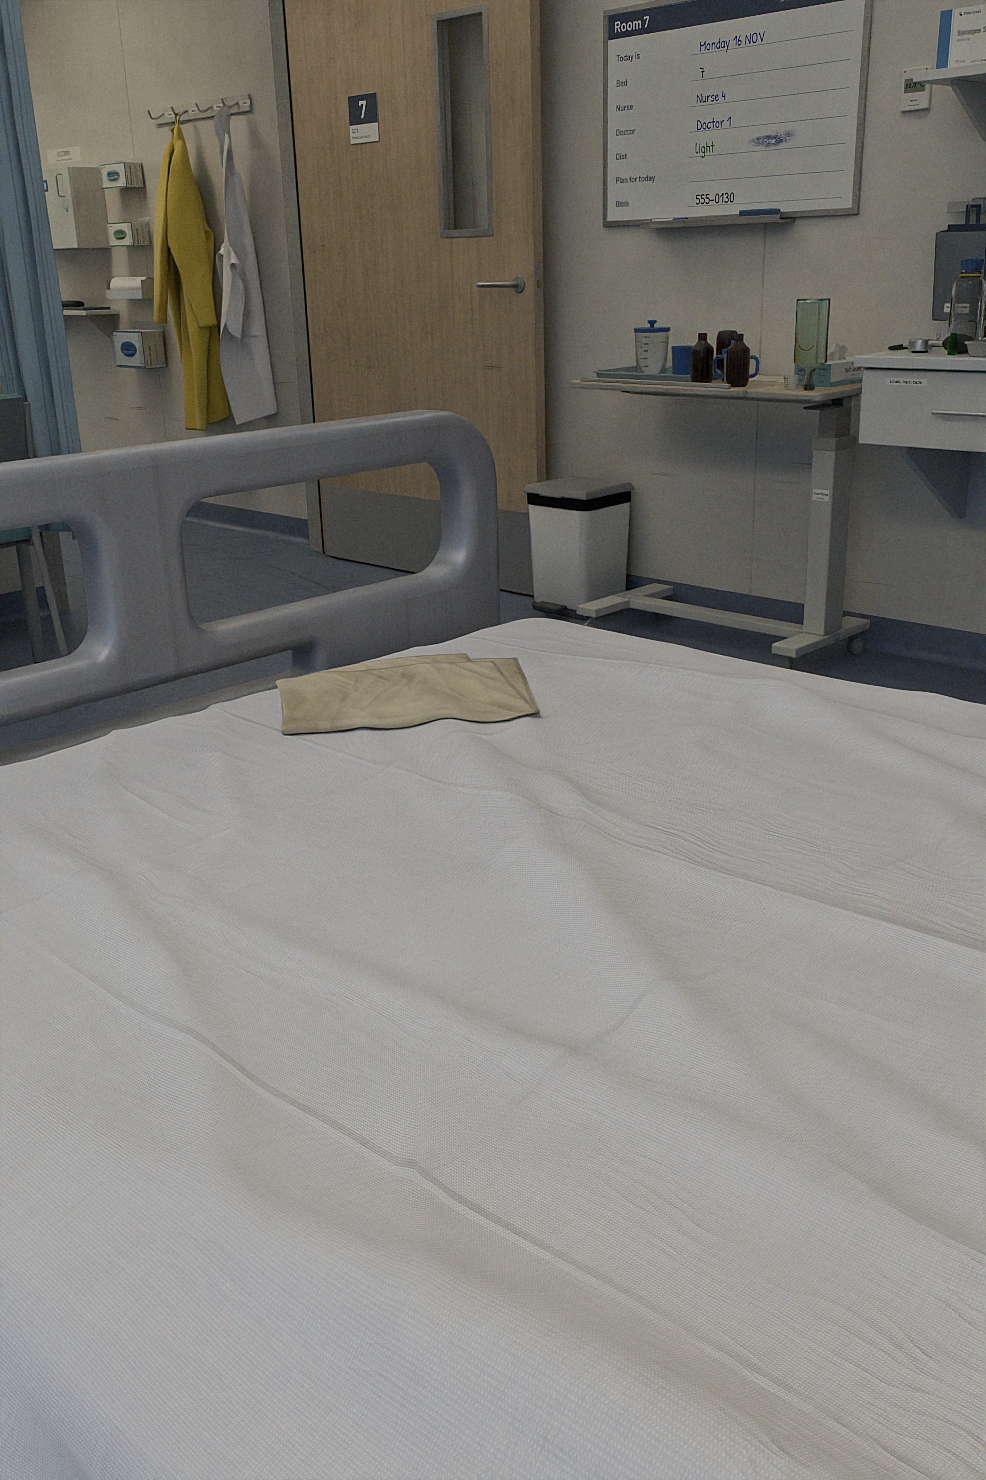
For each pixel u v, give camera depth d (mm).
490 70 4335
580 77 4284
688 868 811
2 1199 558
